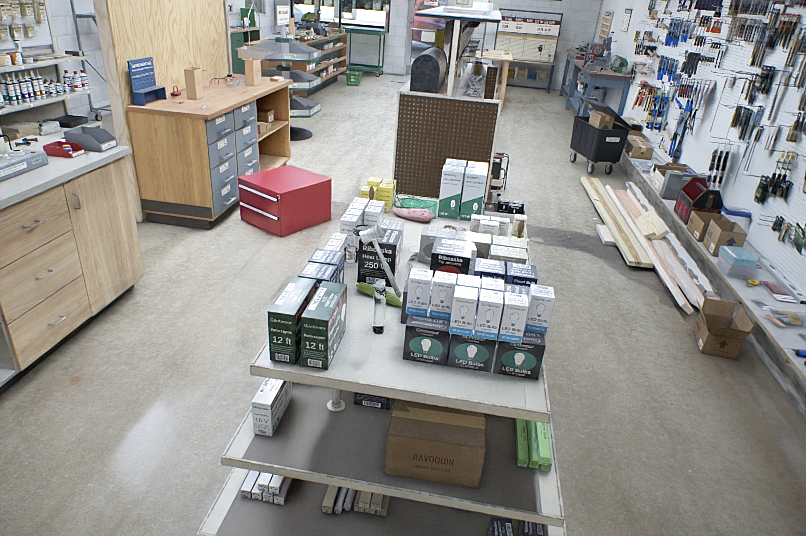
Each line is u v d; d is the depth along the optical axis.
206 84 4.709
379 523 1.855
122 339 2.914
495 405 1.387
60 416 2.390
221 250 3.933
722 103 4.826
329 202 4.499
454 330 1.453
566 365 2.985
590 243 4.521
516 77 11.704
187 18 4.507
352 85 10.663
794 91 3.737
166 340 2.933
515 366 1.484
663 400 2.776
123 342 2.891
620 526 2.087
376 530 1.831
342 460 1.641
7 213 2.290
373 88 10.589
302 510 1.879
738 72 4.259
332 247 1.933
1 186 2.344
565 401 2.716
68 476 2.114
